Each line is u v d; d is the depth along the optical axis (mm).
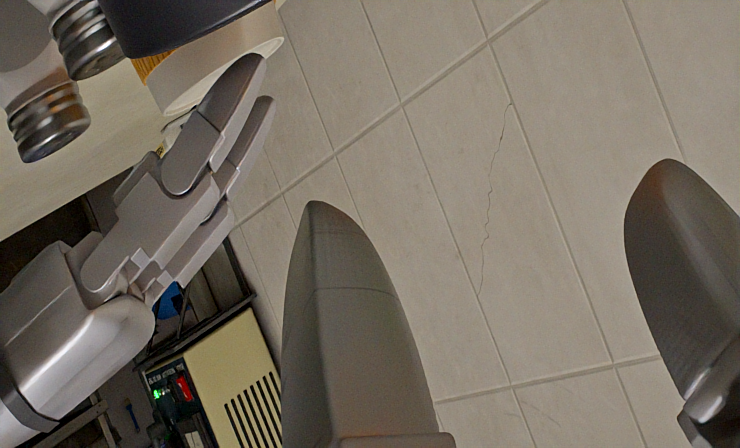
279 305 1853
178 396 1937
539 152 1166
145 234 445
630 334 1146
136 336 480
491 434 1439
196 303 2179
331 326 134
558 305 1229
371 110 1409
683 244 200
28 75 565
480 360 1399
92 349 448
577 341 1223
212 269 2047
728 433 207
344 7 1378
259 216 1797
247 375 1889
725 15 912
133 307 460
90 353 449
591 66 1059
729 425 208
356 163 1485
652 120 1018
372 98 1397
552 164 1155
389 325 137
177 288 3663
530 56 1126
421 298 1466
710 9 922
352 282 139
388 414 130
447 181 1324
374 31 1342
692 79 963
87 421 4801
